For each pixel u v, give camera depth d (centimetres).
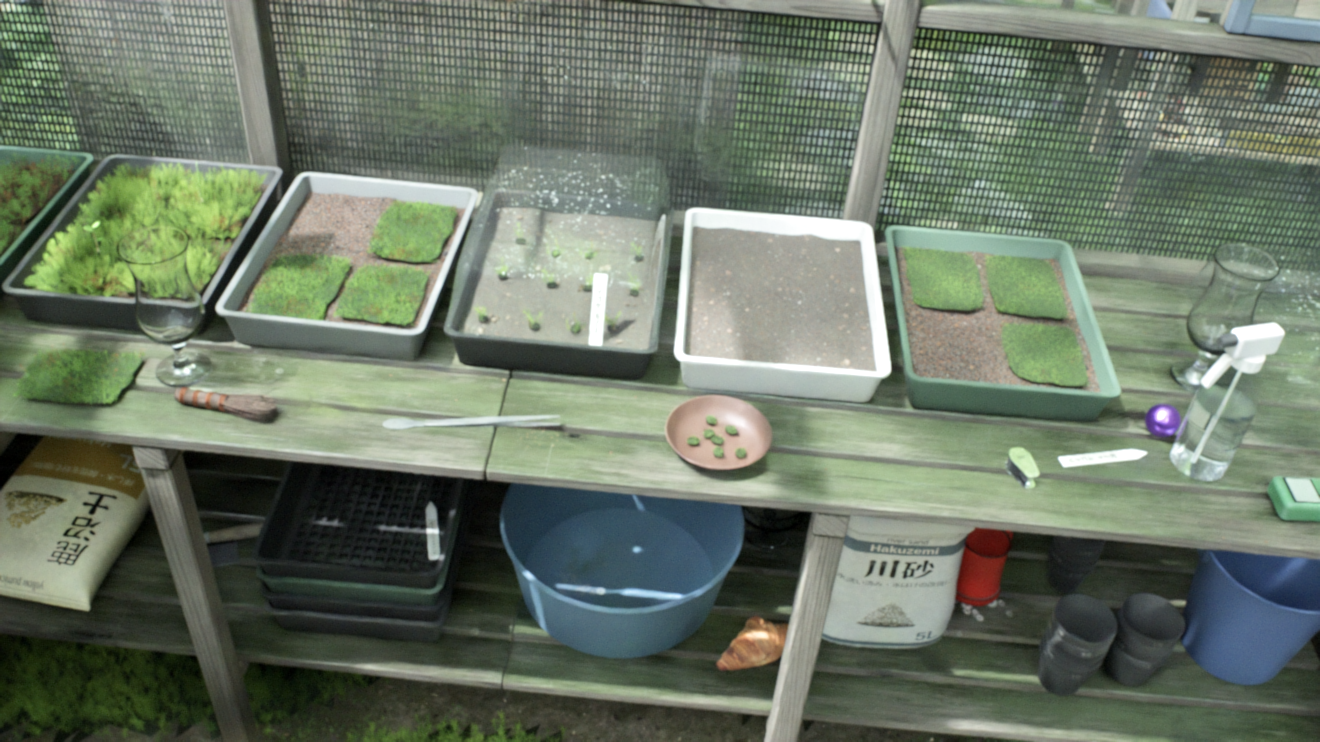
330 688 206.7
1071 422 156.3
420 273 165.7
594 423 151.2
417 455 145.1
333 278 163.7
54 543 184.5
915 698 180.3
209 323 160.7
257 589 188.8
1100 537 143.0
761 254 174.5
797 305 165.5
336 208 178.1
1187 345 170.3
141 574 189.6
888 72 166.4
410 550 181.7
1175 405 160.1
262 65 173.3
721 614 190.3
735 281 169.1
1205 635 183.4
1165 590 199.0
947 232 177.7
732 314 163.6
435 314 165.9
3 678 205.1
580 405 153.5
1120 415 157.9
